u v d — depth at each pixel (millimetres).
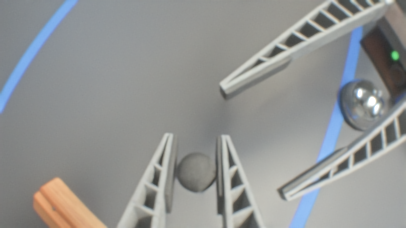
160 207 83
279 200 357
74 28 389
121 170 343
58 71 367
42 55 371
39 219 309
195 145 364
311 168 107
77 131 349
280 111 391
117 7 407
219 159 104
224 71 397
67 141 344
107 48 386
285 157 374
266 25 430
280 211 353
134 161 349
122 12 405
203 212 342
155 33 401
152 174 99
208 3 427
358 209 366
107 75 375
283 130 384
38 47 373
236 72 111
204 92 385
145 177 93
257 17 432
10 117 339
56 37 381
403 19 114
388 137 108
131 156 350
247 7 435
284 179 366
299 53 118
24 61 364
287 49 111
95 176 337
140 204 88
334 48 437
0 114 337
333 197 367
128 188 338
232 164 106
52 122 347
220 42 410
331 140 390
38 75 362
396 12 117
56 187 308
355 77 428
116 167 344
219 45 408
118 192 335
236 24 422
